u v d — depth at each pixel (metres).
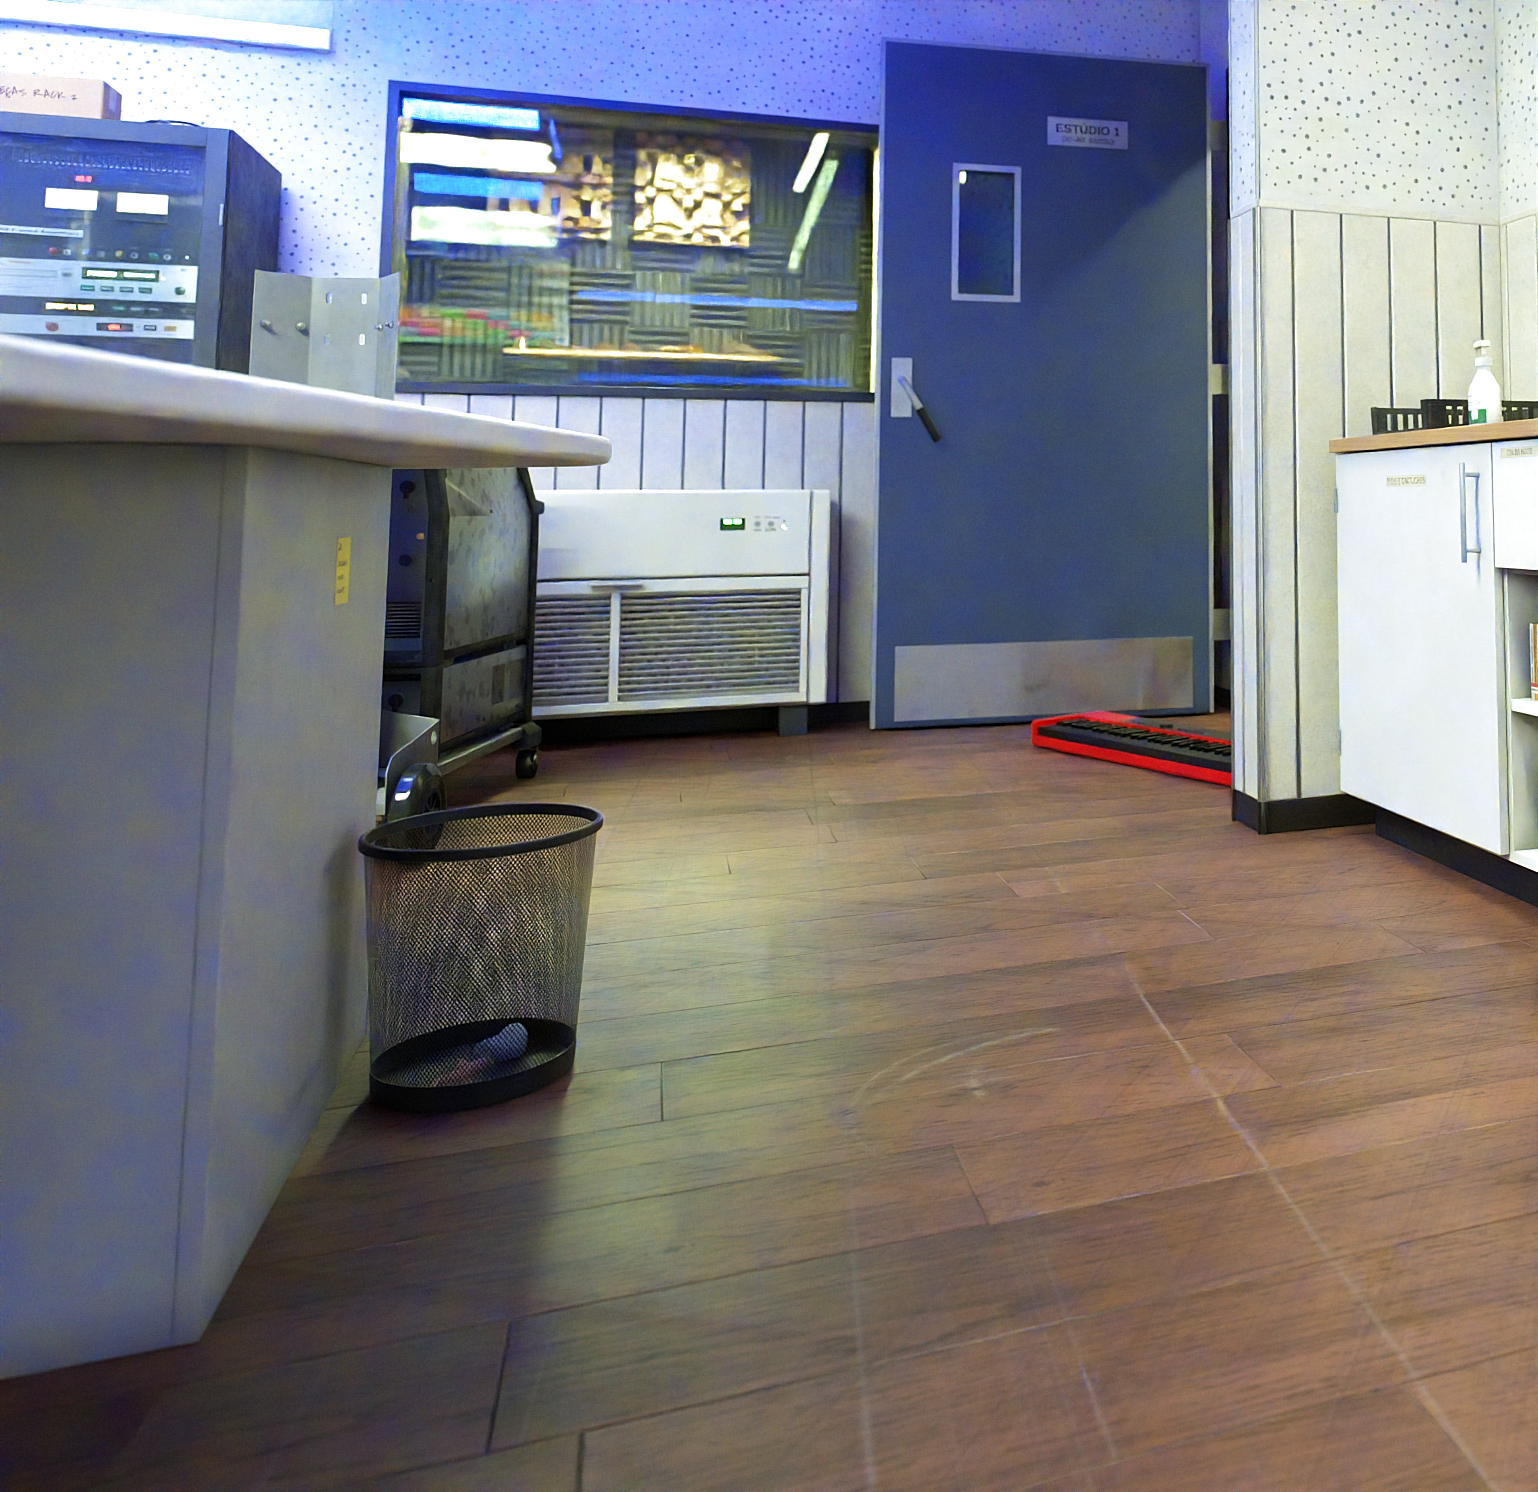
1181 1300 1.193
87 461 1.165
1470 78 3.222
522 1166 1.445
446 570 3.024
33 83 3.344
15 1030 1.116
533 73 4.225
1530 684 2.362
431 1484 0.974
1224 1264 1.249
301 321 2.880
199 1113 1.155
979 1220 1.329
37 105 3.343
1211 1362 1.107
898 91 4.401
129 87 3.844
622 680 3.977
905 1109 1.575
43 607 1.146
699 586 4.070
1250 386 2.995
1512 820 2.328
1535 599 2.380
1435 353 3.121
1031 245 4.473
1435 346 3.123
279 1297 1.207
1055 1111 1.567
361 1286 1.223
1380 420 2.929
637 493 4.031
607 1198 1.376
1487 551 2.385
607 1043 1.775
